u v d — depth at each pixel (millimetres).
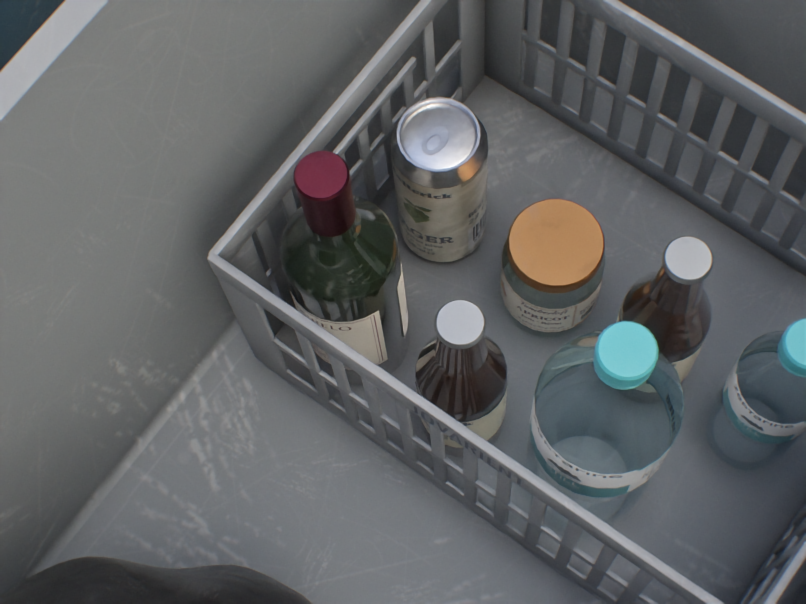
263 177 1035
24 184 804
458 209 1020
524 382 1091
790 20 976
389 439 1080
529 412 1083
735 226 1116
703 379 1085
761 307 1102
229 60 912
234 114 954
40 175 812
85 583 833
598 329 1102
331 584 1055
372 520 1069
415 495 1074
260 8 909
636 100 1051
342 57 1035
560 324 1067
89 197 865
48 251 860
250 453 1089
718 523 1050
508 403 1086
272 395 1103
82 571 852
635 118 1166
